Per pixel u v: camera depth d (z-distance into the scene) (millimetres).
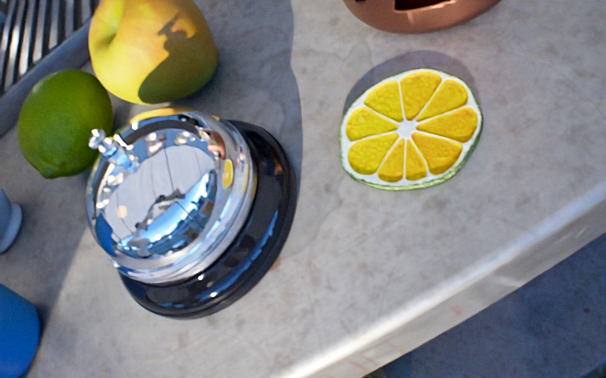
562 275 723
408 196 208
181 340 224
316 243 217
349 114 236
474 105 209
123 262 208
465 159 202
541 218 179
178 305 216
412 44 244
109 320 249
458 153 203
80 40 369
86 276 272
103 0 268
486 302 203
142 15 245
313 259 214
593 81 193
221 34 317
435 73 226
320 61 266
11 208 326
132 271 215
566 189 179
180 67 263
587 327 673
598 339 658
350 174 221
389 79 235
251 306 216
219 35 318
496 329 733
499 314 741
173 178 196
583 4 211
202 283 212
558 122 192
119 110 330
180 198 195
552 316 704
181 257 204
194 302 214
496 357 714
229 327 216
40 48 378
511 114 203
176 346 224
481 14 230
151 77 259
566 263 728
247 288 215
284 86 269
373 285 197
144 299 225
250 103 275
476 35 229
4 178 366
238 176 212
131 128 215
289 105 261
